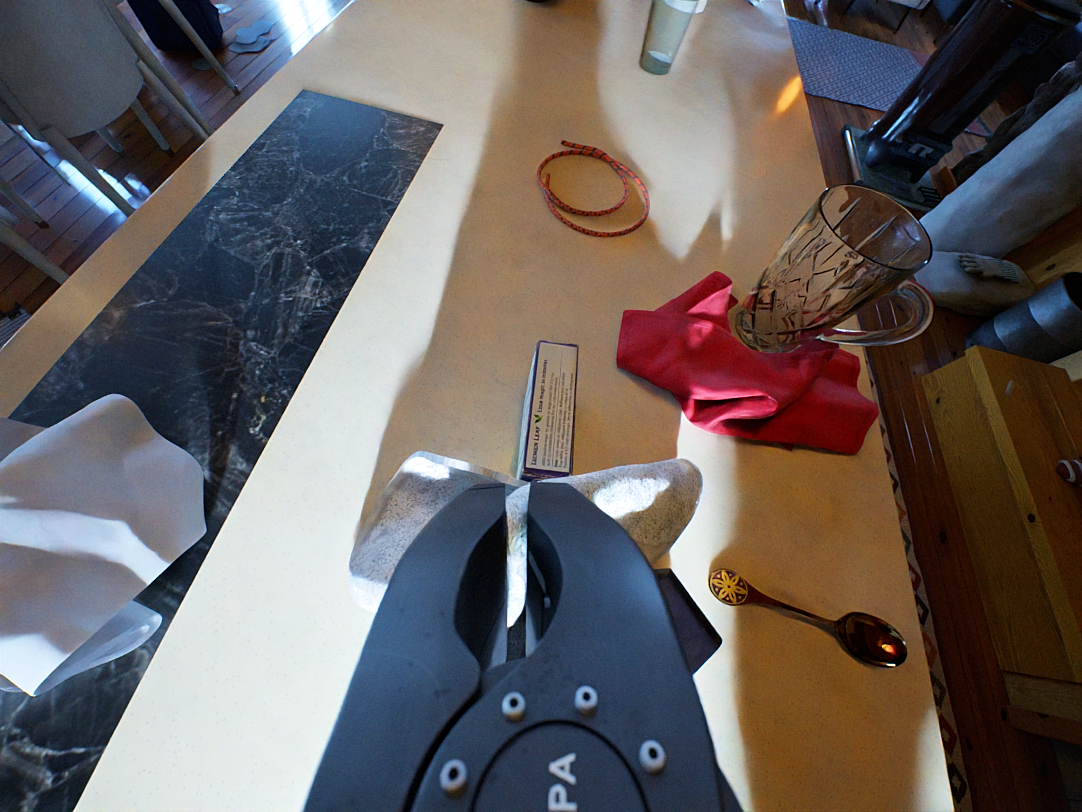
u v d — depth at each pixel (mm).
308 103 406
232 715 195
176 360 268
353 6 507
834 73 2768
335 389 278
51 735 181
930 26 3602
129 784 179
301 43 1985
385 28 494
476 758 58
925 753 233
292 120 391
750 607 255
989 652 1157
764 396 282
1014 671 1103
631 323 328
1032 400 1322
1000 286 1673
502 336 317
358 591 215
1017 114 1999
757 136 510
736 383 289
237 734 193
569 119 463
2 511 160
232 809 181
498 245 360
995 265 1673
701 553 266
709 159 470
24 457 174
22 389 247
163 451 225
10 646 147
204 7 1742
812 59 2816
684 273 379
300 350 285
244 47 1892
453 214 368
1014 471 1204
